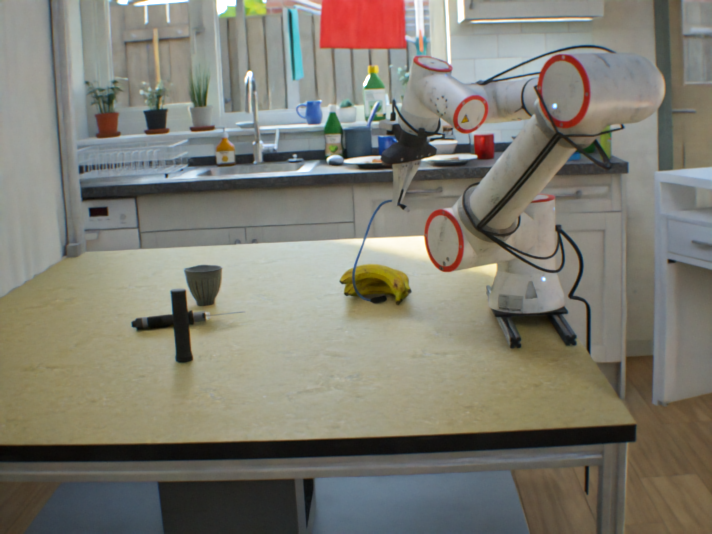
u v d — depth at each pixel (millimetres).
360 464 1437
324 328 2015
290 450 1416
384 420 1472
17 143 2620
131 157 4098
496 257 1897
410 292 2205
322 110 4423
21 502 3141
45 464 1444
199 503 2065
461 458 1431
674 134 4483
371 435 1414
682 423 3550
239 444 1417
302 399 1585
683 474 3105
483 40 4158
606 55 1565
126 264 2831
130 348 1934
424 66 1954
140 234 3786
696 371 3801
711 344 3807
